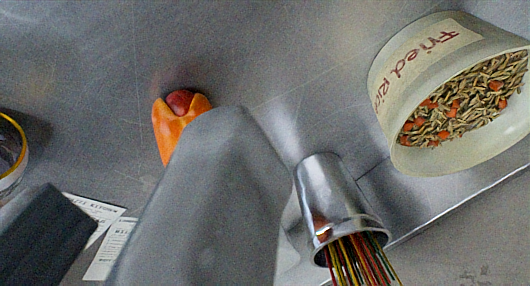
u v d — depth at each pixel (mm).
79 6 185
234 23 210
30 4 179
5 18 182
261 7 206
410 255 319
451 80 212
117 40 203
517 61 215
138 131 259
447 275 290
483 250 275
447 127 249
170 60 220
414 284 308
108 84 224
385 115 233
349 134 315
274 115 276
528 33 267
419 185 319
